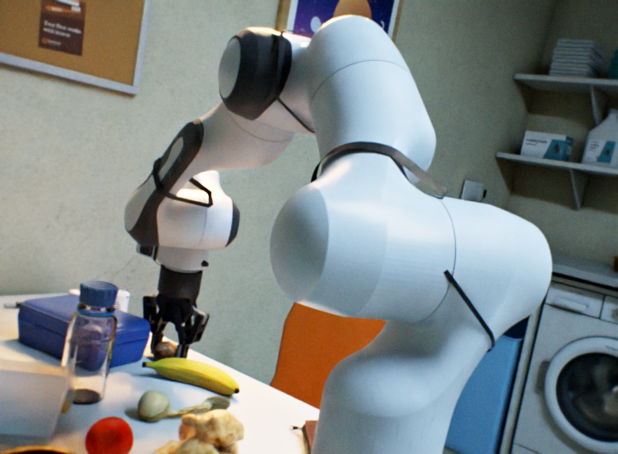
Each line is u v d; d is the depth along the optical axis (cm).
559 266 275.6
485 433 294.8
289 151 214.5
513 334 338.1
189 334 122.5
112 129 163.3
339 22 70.8
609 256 328.5
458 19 277.1
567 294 282.0
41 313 119.1
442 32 269.9
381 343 61.4
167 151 101.5
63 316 117.3
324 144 63.8
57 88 150.7
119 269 173.7
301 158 219.8
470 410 298.7
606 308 273.1
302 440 102.8
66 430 92.4
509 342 288.5
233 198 199.7
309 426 103.1
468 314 55.7
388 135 59.0
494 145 329.6
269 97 75.1
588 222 334.4
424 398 55.1
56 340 117.2
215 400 105.3
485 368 294.7
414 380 55.8
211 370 115.8
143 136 170.5
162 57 170.0
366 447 55.1
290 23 199.7
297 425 108.0
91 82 154.6
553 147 322.6
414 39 255.6
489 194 337.6
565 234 340.7
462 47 284.7
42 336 119.0
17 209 149.6
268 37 75.3
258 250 213.3
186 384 116.5
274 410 112.3
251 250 210.7
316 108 67.1
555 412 279.8
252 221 208.2
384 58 66.4
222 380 114.0
